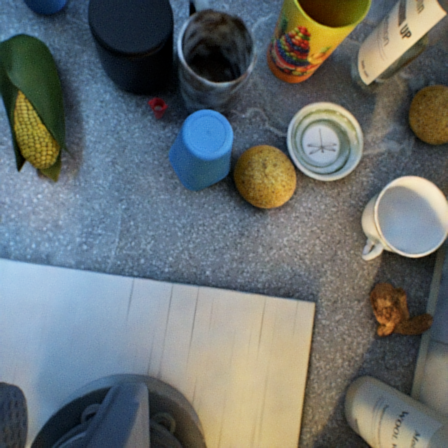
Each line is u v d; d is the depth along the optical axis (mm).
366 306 488
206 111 374
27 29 452
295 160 463
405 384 488
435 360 471
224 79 475
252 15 493
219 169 421
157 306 435
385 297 461
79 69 458
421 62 523
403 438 356
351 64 508
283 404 448
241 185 453
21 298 416
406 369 490
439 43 525
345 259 488
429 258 505
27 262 420
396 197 482
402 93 516
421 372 487
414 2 371
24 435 152
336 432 472
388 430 379
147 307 434
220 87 383
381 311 463
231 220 471
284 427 446
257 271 471
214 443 434
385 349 488
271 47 462
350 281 487
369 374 483
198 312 441
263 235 475
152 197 459
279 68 471
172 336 435
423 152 514
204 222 466
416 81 520
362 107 506
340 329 481
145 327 432
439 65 527
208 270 463
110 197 453
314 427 468
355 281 488
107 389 379
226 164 424
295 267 478
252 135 482
